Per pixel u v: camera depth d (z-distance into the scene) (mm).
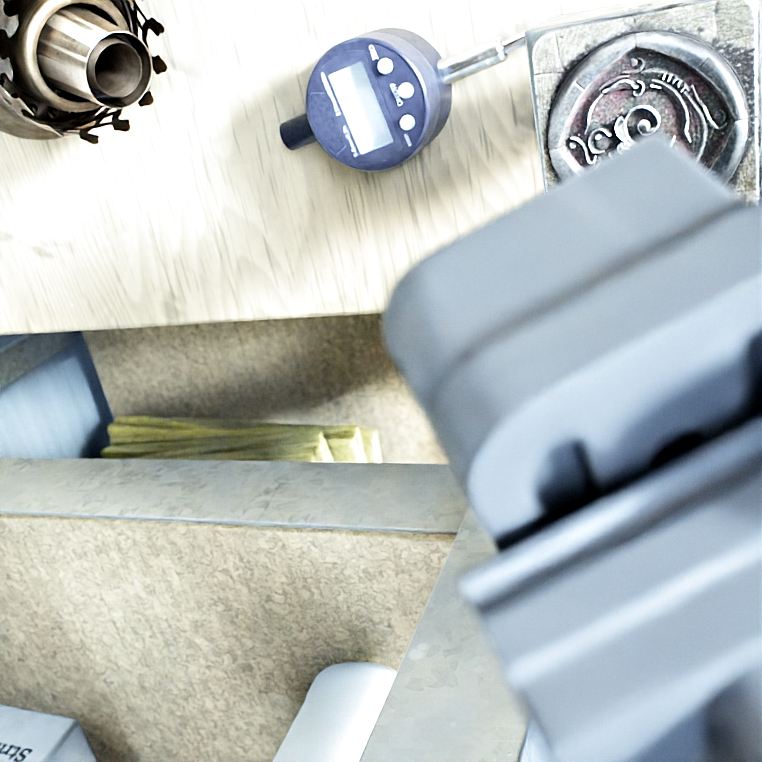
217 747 352
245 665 321
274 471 318
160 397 628
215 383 604
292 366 575
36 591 344
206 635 321
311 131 288
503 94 273
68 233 357
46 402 623
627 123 150
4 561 342
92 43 250
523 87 270
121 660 346
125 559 316
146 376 623
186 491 317
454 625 221
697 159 148
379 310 325
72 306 375
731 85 140
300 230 320
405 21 273
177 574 310
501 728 188
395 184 299
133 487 328
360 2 275
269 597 300
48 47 260
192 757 362
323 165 305
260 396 596
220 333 582
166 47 304
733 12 138
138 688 351
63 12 262
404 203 301
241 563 296
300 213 317
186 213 333
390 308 52
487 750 183
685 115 145
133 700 357
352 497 291
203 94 308
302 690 317
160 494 319
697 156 148
